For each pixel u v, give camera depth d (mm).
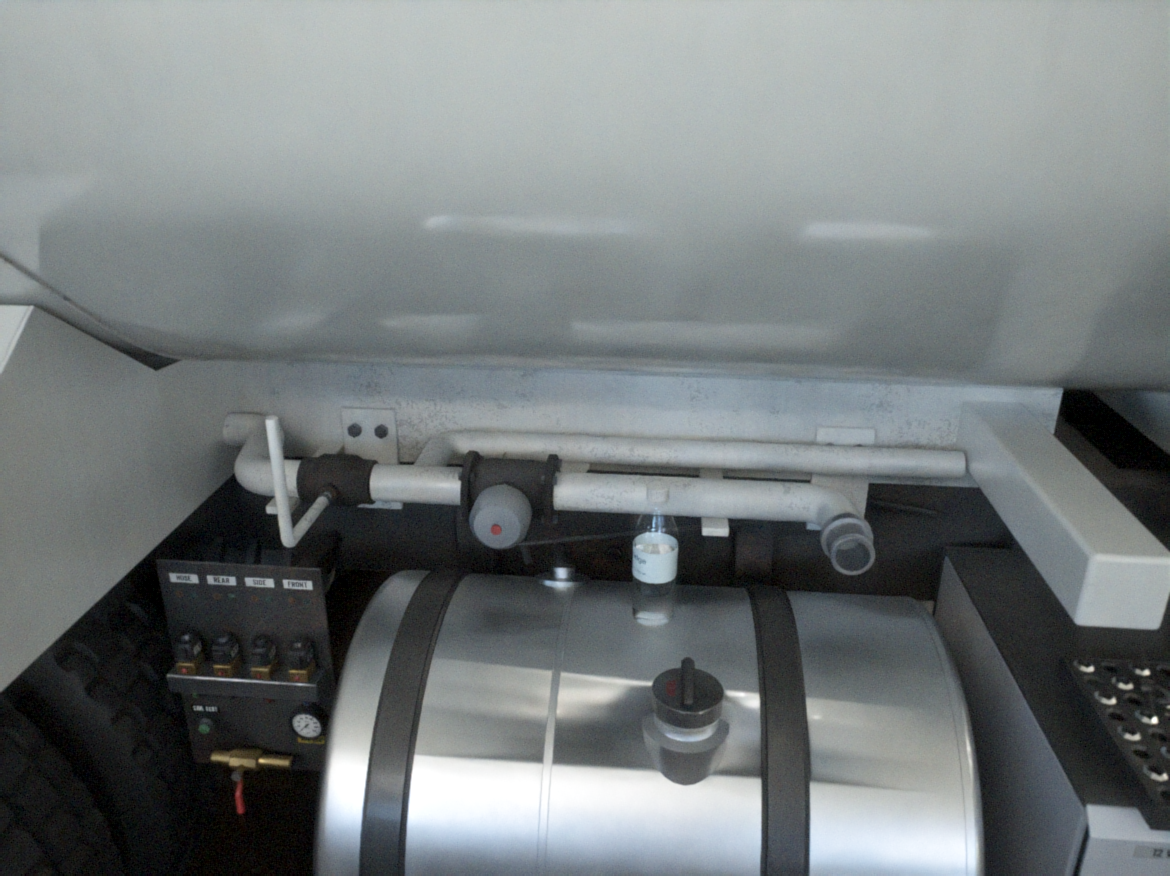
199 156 830
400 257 957
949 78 719
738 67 729
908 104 734
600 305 1046
